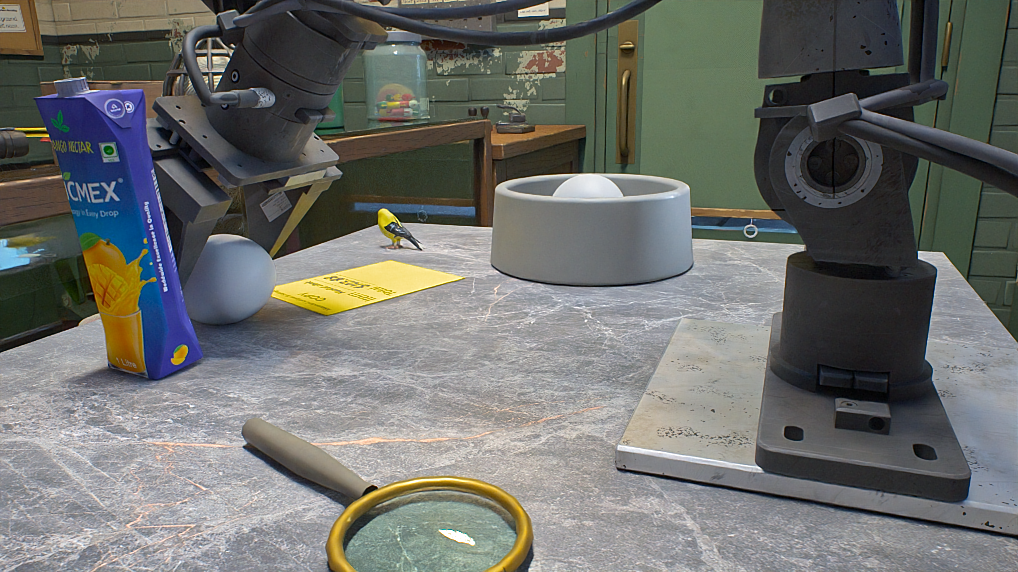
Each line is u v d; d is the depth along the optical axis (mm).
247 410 378
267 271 512
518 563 243
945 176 1826
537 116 2165
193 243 444
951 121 1791
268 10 394
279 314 539
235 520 281
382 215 747
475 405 379
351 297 576
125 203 390
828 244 310
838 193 304
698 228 2087
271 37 407
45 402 392
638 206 587
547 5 2070
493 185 1518
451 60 2213
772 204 328
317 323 516
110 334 421
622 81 2000
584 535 268
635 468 309
